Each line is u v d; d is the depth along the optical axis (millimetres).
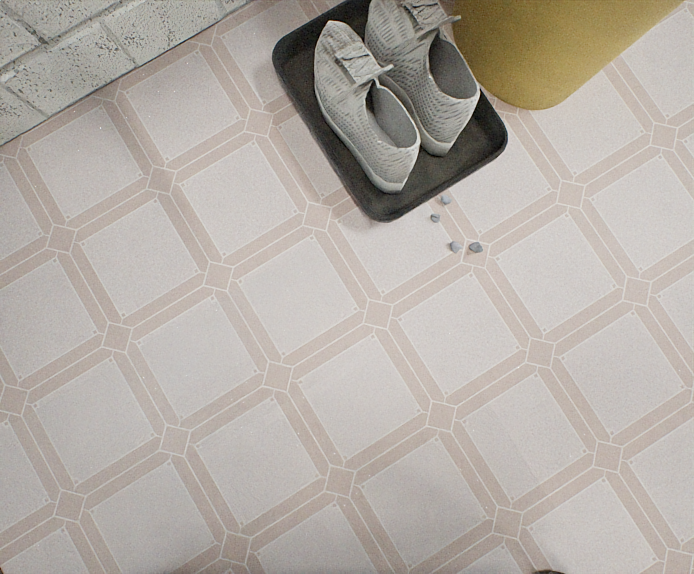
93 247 443
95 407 428
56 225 445
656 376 430
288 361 432
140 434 426
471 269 440
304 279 440
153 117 456
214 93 458
